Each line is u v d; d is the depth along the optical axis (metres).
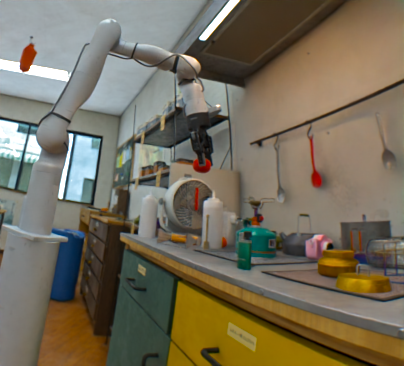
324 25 0.758
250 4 0.794
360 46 0.595
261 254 0.506
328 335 0.175
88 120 4.295
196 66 0.810
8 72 3.578
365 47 0.577
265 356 0.225
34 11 2.312
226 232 0.849
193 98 0.788
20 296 0.544
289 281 0.295
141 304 0.642
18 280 0.562
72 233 2.294
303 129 0.795
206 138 0.762
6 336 0.501
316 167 0.702
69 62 3.040
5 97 4.370
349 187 0.562
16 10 2.338
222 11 0.839
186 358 0.371
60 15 2.303
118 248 1.749
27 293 0.550
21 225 0.664
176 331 0.437
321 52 0.756
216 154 1.380
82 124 4.259
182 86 0.850
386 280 0.184
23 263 0.579
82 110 4.362
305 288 0.251
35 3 2.210
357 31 0.608
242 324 0.286
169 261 0.555
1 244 3.411
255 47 0.984
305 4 0.719
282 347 0.209
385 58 0.507
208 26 0.890
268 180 0.920
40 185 0.693
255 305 0.272
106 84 3.383
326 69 0.726
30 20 2.442
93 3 2.090
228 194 1.075
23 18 2.431
